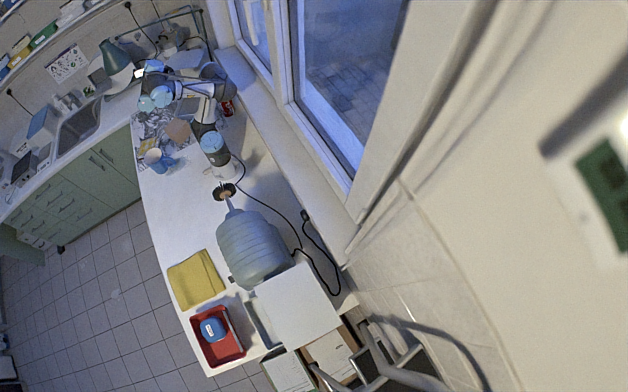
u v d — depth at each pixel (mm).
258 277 640
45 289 1572
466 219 196
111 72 826
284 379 1268
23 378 1102
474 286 217
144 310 1594
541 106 93
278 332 564
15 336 1292
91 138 1141
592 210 69
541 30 70
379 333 742
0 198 992
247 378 1435
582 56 57
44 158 1061
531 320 148
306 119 699
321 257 893
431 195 231
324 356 1270
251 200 981
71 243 1780
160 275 1709
